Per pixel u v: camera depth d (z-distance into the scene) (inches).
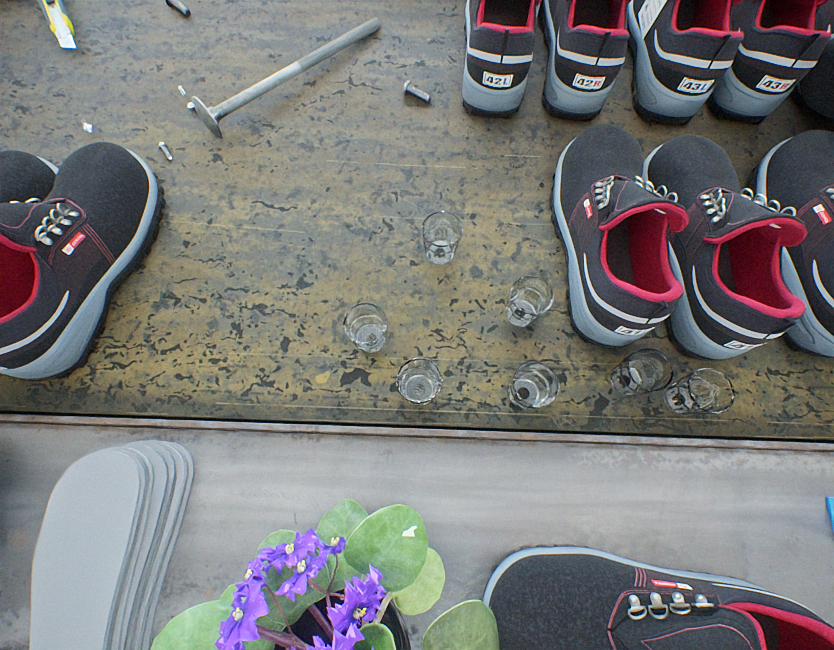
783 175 20.69
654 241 18.43
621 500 18.04
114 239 19.25
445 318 20.46
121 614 15.20
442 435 18.32
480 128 24.00
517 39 19.86
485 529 17.62
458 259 21.44
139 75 24.85
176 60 25.25
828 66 20.80
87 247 18.13
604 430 18.93
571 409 19.20
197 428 18.57
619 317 16.90
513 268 21.33
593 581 14.75
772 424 19.11
